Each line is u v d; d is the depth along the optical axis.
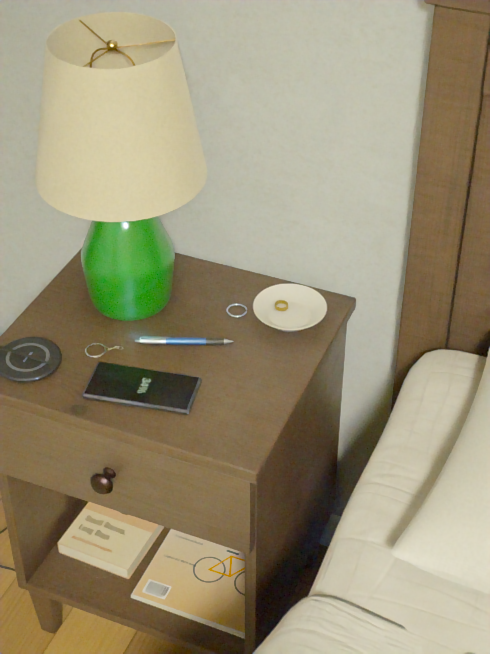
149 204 1.540
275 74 1.624
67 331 1.708
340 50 1.563
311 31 1.563
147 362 1.655
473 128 1.481
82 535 1.976
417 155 1.611
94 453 1.615
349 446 2.000
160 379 1.614
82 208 1.540
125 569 1.924
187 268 1.830
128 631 2.020
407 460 1.483
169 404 1.574
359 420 1.954
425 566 1.281
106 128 1.479
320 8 1.538
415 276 1.652
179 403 1.576
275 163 1.713
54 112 1.503
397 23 1.508
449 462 1.372
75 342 1.689
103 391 1.594
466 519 1.280
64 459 1.650
